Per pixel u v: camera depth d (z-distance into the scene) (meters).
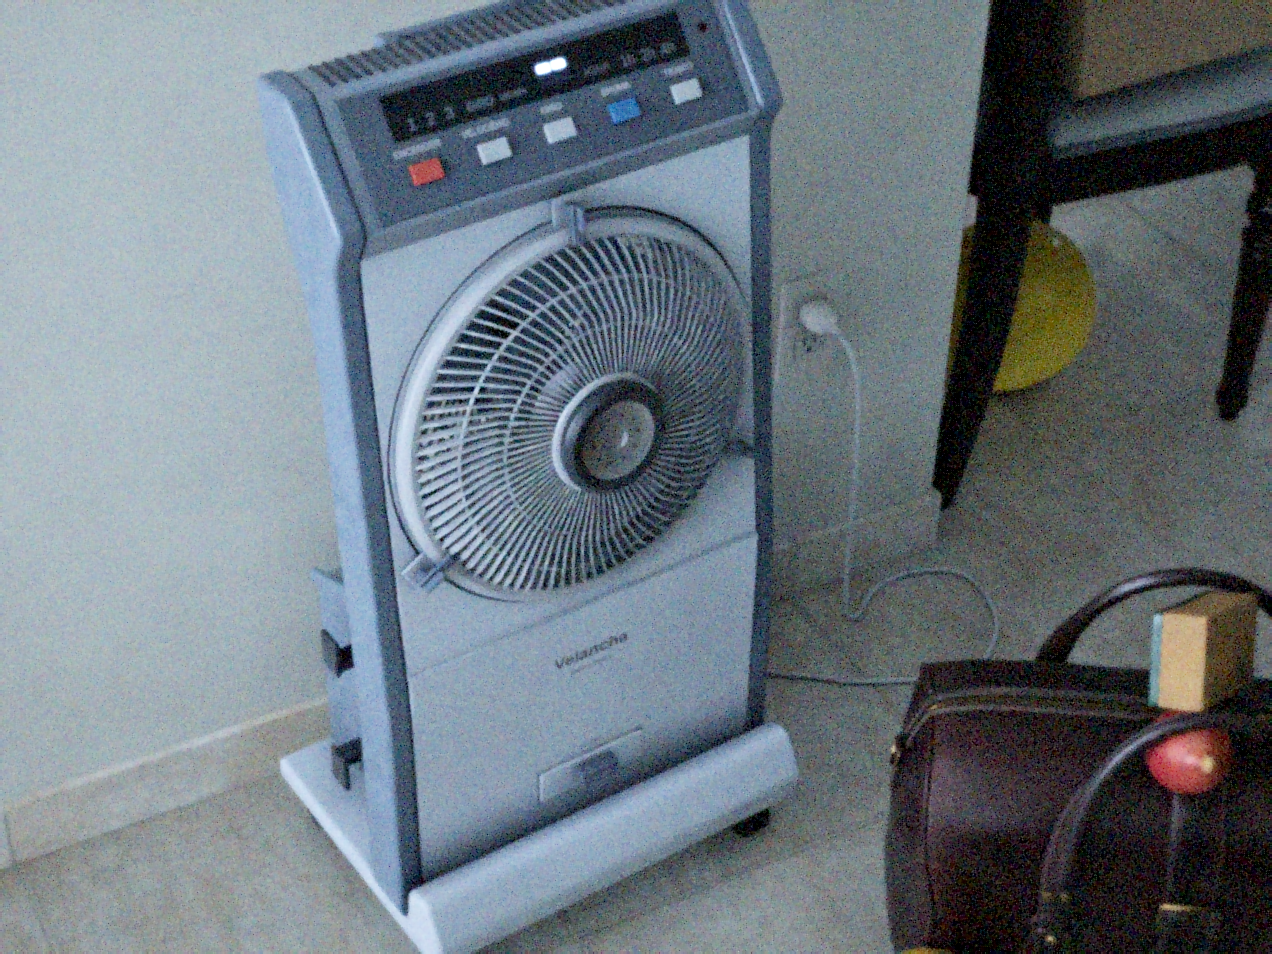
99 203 1.851
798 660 2.433
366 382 1.743
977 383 2.553
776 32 2.087
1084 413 2.797
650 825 2.096
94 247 1.870
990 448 2.738
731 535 2.042
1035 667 2.046
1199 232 3.138
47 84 1.772
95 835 2.213
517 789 2.046
